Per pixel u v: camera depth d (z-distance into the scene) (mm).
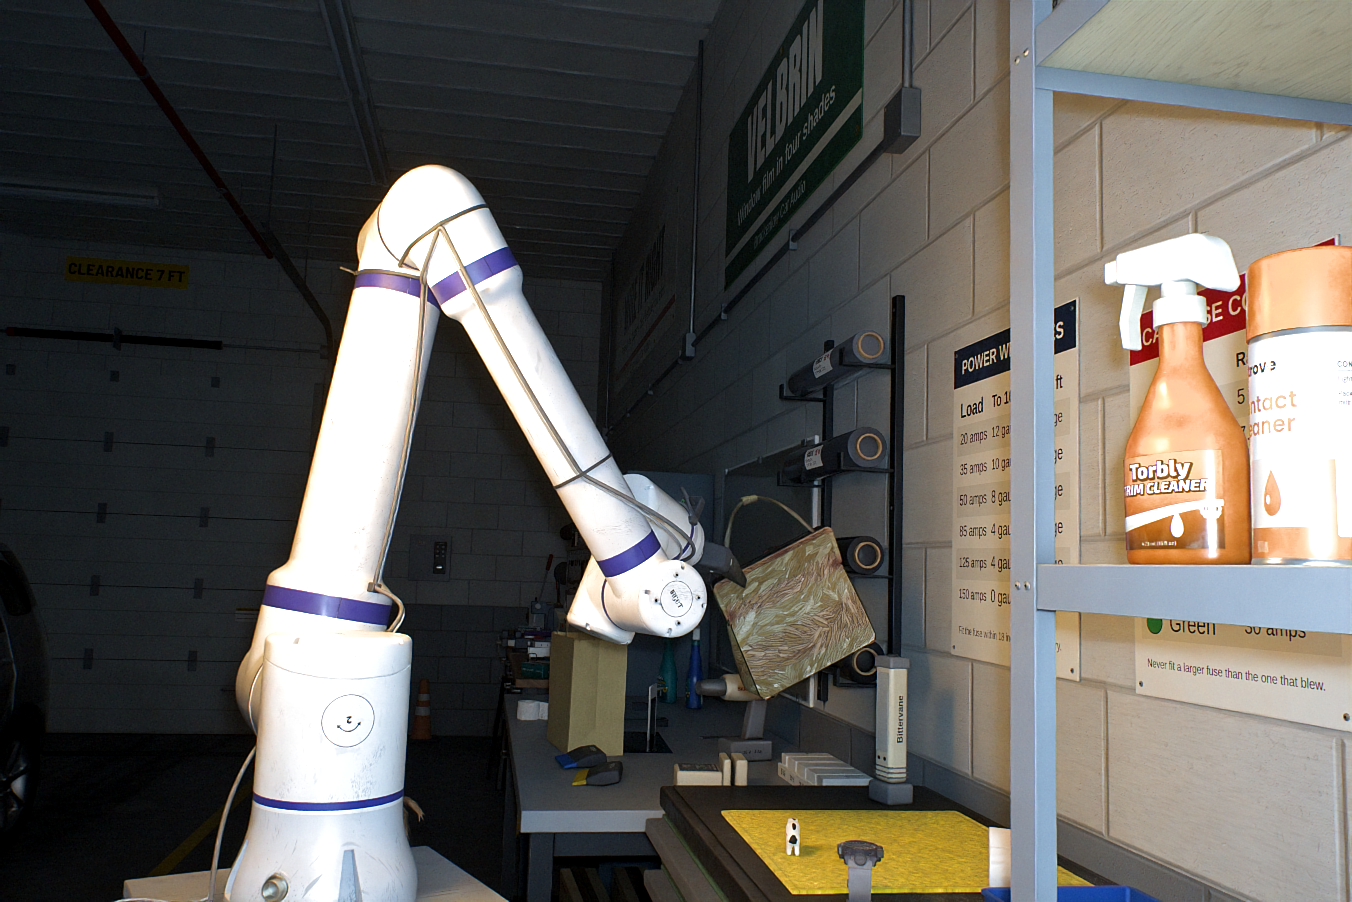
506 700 3562
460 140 5979
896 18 2381
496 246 1307
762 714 2611
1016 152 827
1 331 7938
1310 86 863
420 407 8517
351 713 1106
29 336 7972
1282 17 761
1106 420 1483
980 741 1802
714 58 4491
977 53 1957
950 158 2051
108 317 8182
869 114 2525
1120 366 1457
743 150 3825
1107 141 1518
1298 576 520
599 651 2614
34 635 4935
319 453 1355
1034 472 774
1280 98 881
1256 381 597
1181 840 1280
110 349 8161
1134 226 1442
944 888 1284
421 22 4676
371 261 1393
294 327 8413
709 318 4301
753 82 3747
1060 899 1195
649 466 5701
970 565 1862
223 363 8292
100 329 8163
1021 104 823
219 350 8297
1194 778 1263
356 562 1328
